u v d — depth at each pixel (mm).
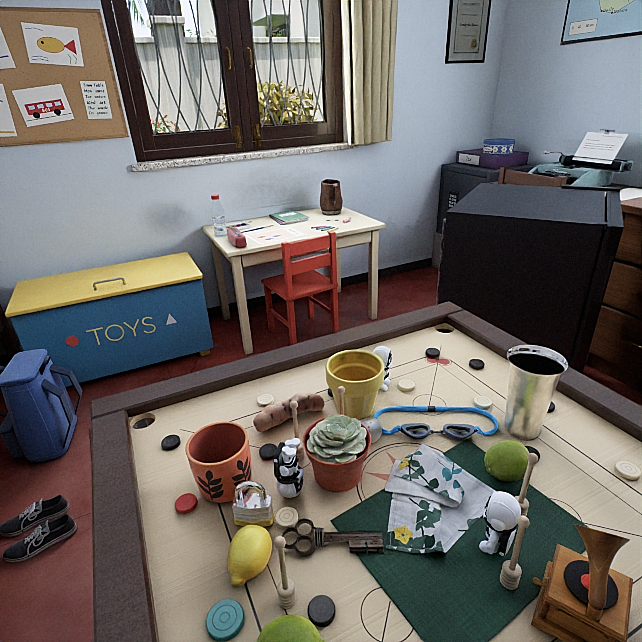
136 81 2076
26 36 1766
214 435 661
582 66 2350
